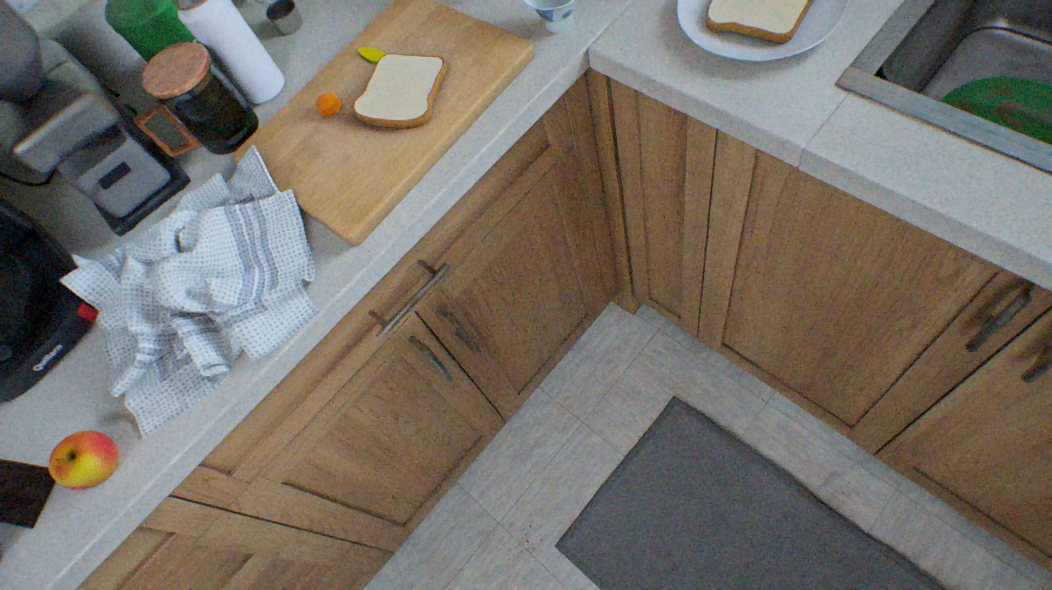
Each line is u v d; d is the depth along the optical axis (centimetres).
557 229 116.6
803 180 82.1
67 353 78.2
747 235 101.2
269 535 98.4
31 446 74.0
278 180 82.3
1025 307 71.5
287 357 74.1
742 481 141.1
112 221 85.0
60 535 68.1
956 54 94.6
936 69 93.5
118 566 78.0
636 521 141.8
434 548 148.9
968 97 90.1
